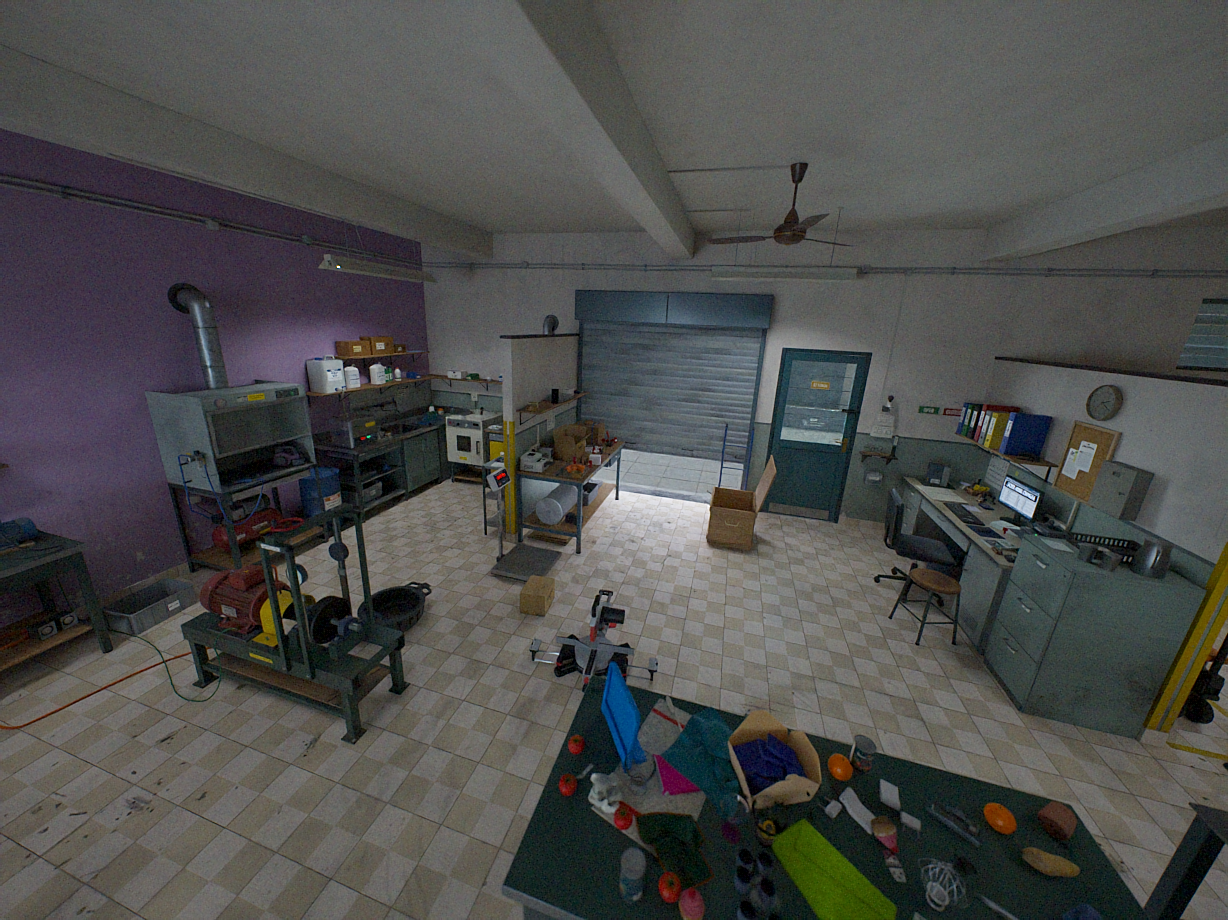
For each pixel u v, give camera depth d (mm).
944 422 4715
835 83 1880
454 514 5073
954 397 4631
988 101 1965
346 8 1555
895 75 1802
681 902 1112
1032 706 2693
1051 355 4311
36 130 2038
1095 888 1209
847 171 2892
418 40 1718
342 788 2111
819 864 1230
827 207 3743
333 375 4596
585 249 5332
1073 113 2033
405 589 3420
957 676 2992
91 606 2752
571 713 2572
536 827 1292
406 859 1848
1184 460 2502
